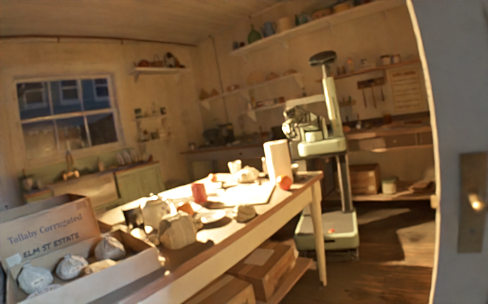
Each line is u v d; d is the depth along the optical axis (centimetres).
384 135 219.0
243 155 329.2
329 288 152.5
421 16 33.0
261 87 368.8
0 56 213.4
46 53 258.6
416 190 224.3
